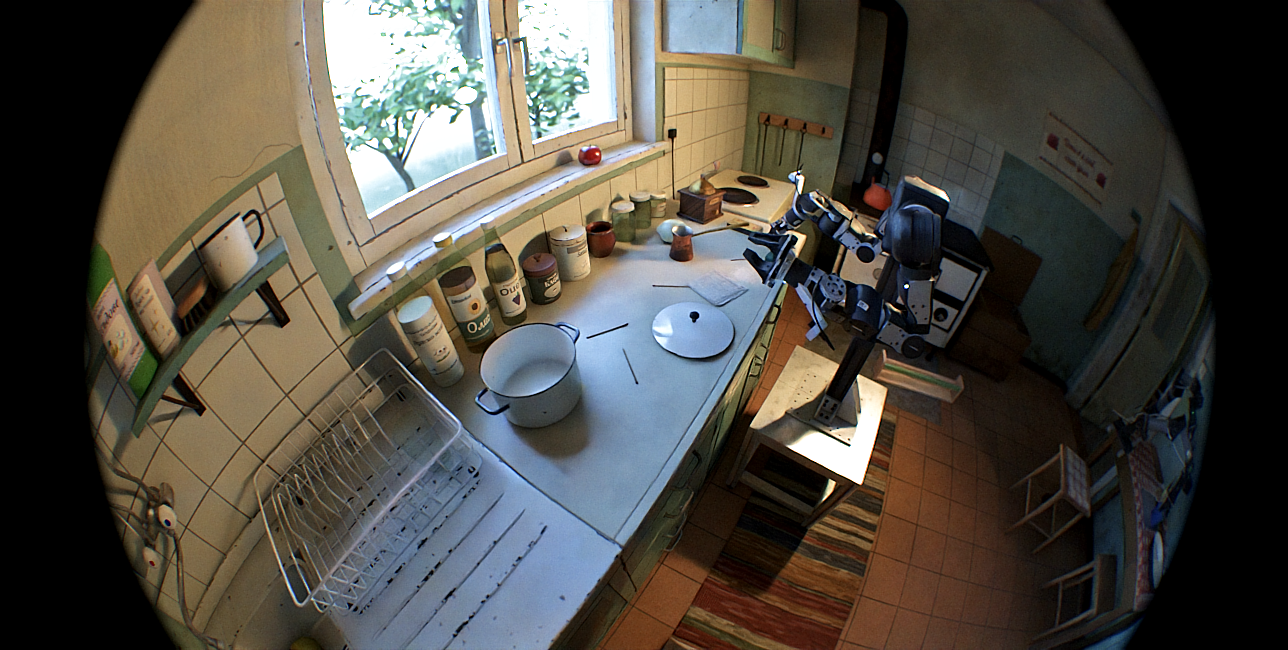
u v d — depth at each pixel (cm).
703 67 124.6
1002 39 70.8
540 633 34.4
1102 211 73.7
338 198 46.9
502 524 46.0
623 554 55.1
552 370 68.8
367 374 54.5
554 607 37.4
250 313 30.8
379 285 53.3
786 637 88.5
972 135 126.6
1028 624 51.2
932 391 163.6
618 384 66.6
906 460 136.8
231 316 27.2
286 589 28.8
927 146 151.5
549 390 54.1
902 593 91.5
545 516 47.6
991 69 90.8
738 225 92.5
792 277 64.6
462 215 73.8
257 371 33.7
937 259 47.7
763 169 203.3
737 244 106.3
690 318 76.4
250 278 23.1
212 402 24.4
